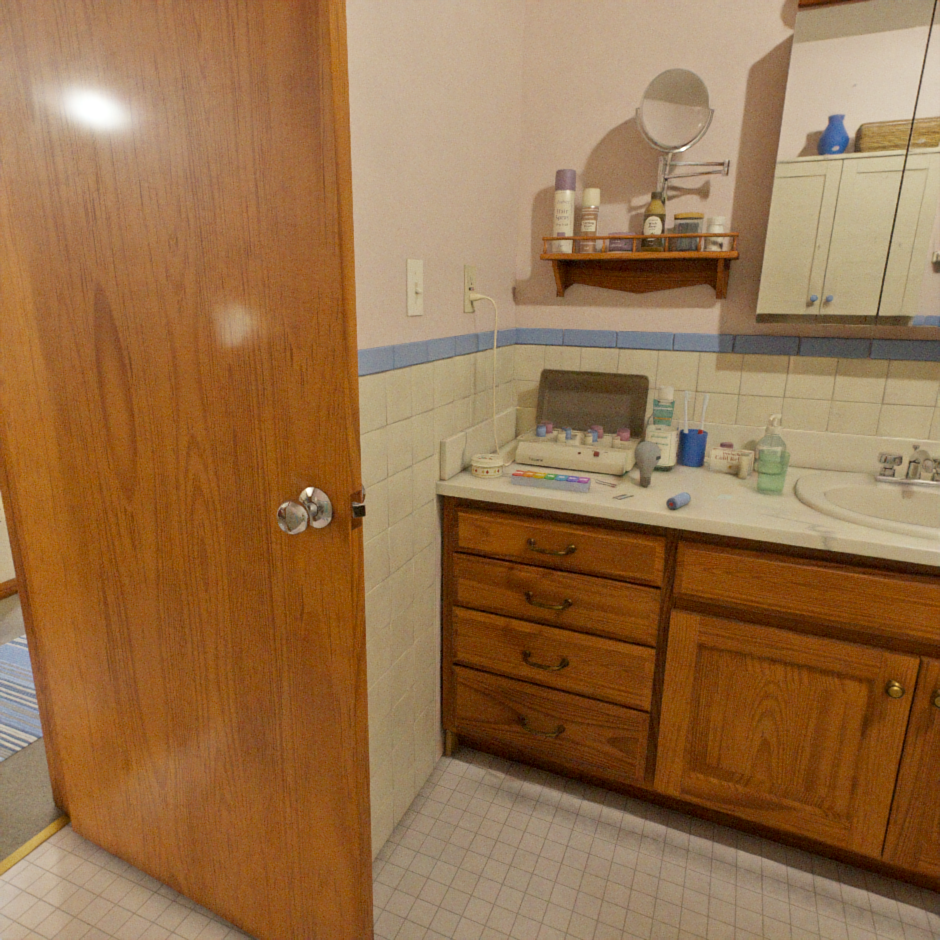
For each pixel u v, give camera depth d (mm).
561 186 1762
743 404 1786
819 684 1353
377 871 1473
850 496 1540
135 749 1361
